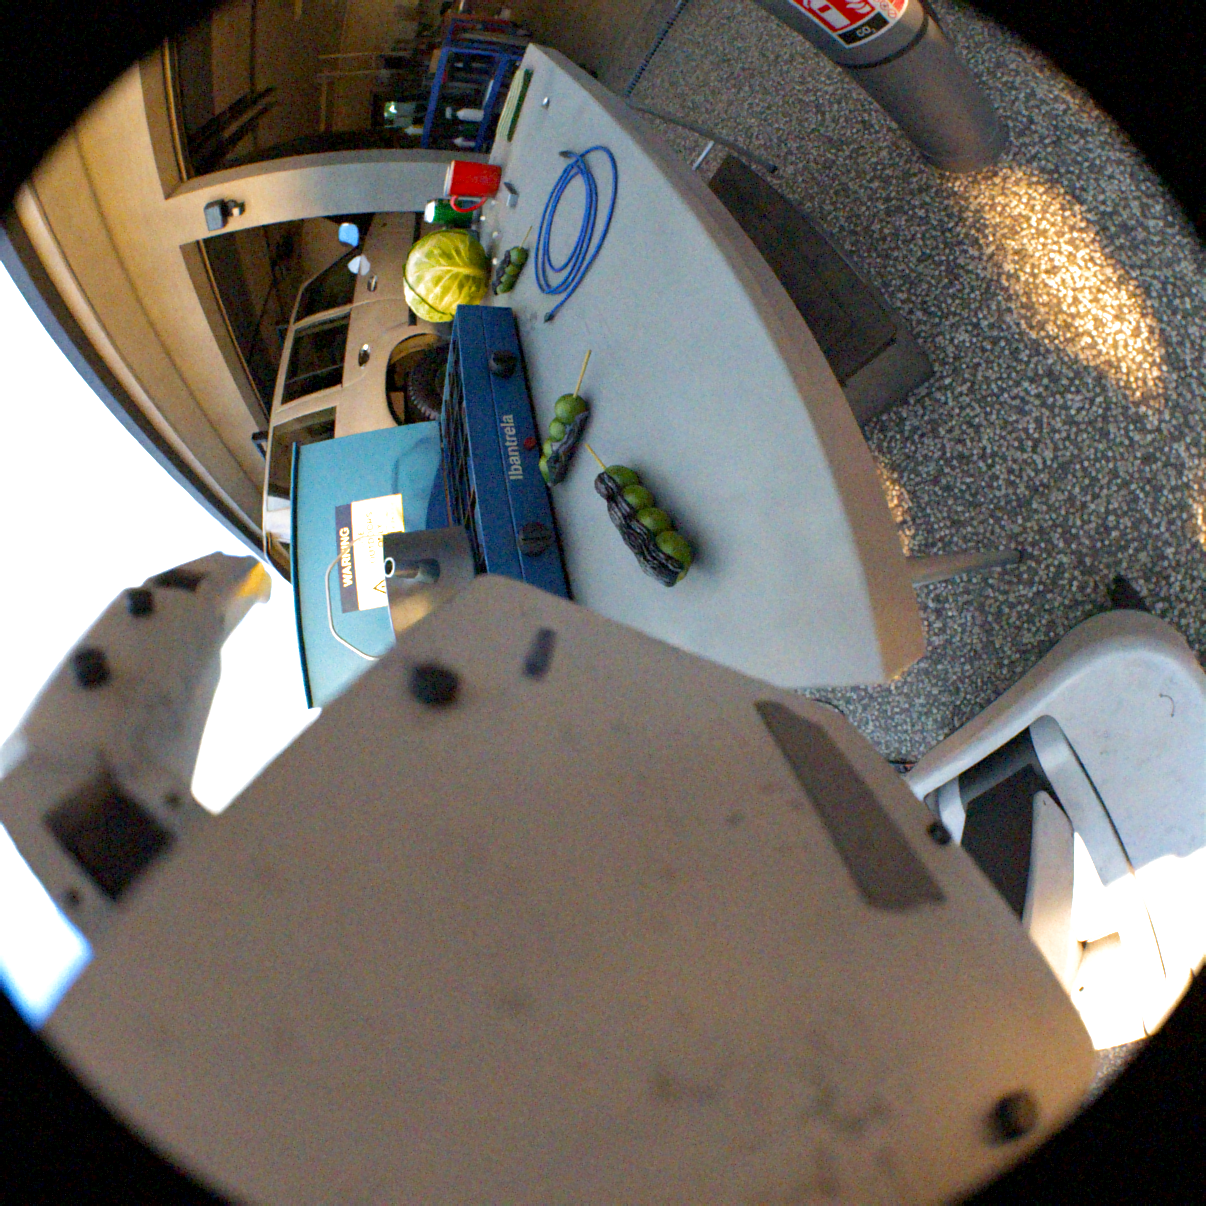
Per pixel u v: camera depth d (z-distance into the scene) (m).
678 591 0.268
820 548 0.163
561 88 0.251
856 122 0.378
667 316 0.223
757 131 0.601
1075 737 0.200
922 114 0.193
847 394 0.571
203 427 2.209
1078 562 0.355
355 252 2.441
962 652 0.583
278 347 3.620
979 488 0.510
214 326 1.590
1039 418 0.371
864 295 0.406
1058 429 0.344
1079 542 0.349
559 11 0.984
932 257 0.431
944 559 0.266
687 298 0.202
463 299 0.594
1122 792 0.139
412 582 0.437
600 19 0.767
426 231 2.665
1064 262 0.209
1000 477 0.468
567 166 0.276
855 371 0.479
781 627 0.191
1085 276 0.187
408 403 2.480
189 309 1.310
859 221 0.525
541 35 1.325
